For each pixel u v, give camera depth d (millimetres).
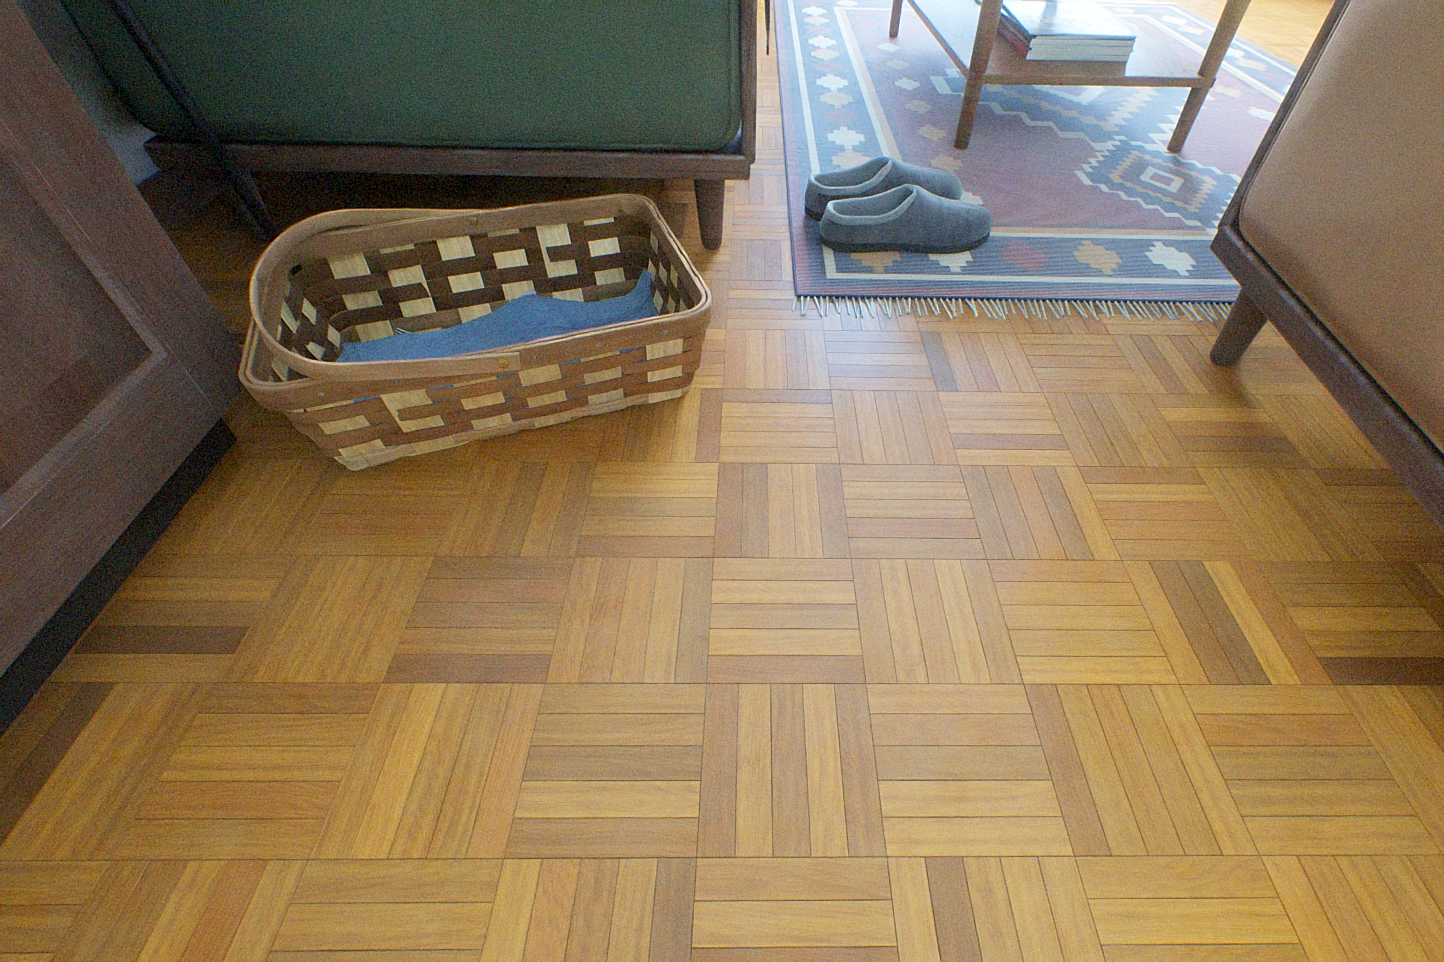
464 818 470
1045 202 1182
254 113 846
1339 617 602
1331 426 786
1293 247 656
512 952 417
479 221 828
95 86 936
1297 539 665
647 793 484
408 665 549
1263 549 655
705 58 810
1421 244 521
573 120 859
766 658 561
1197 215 1160
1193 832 474
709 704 532
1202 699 544
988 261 1029
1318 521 682
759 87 1609
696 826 469
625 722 520
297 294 762
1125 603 607
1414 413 536
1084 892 447
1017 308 949
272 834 460
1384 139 561
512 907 433
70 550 500
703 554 635
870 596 606
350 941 419
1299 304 673
